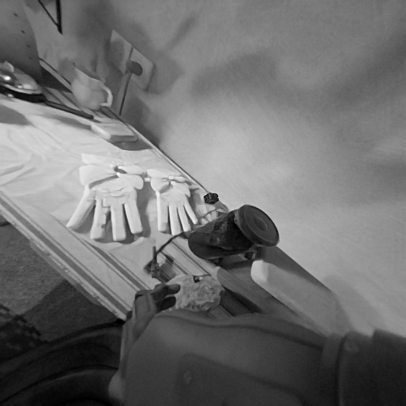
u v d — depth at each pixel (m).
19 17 0.261
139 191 0.293
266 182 0.427
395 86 0.242
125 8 0.363
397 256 0.370
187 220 0.301
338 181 0.345
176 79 0.395
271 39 0.278
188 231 0.290
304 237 0.463
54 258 0.165
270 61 0.294
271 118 0.342
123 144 0.361
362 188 0.331
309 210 0.412
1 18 0.252
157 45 0.373
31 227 0.170
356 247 0.405
